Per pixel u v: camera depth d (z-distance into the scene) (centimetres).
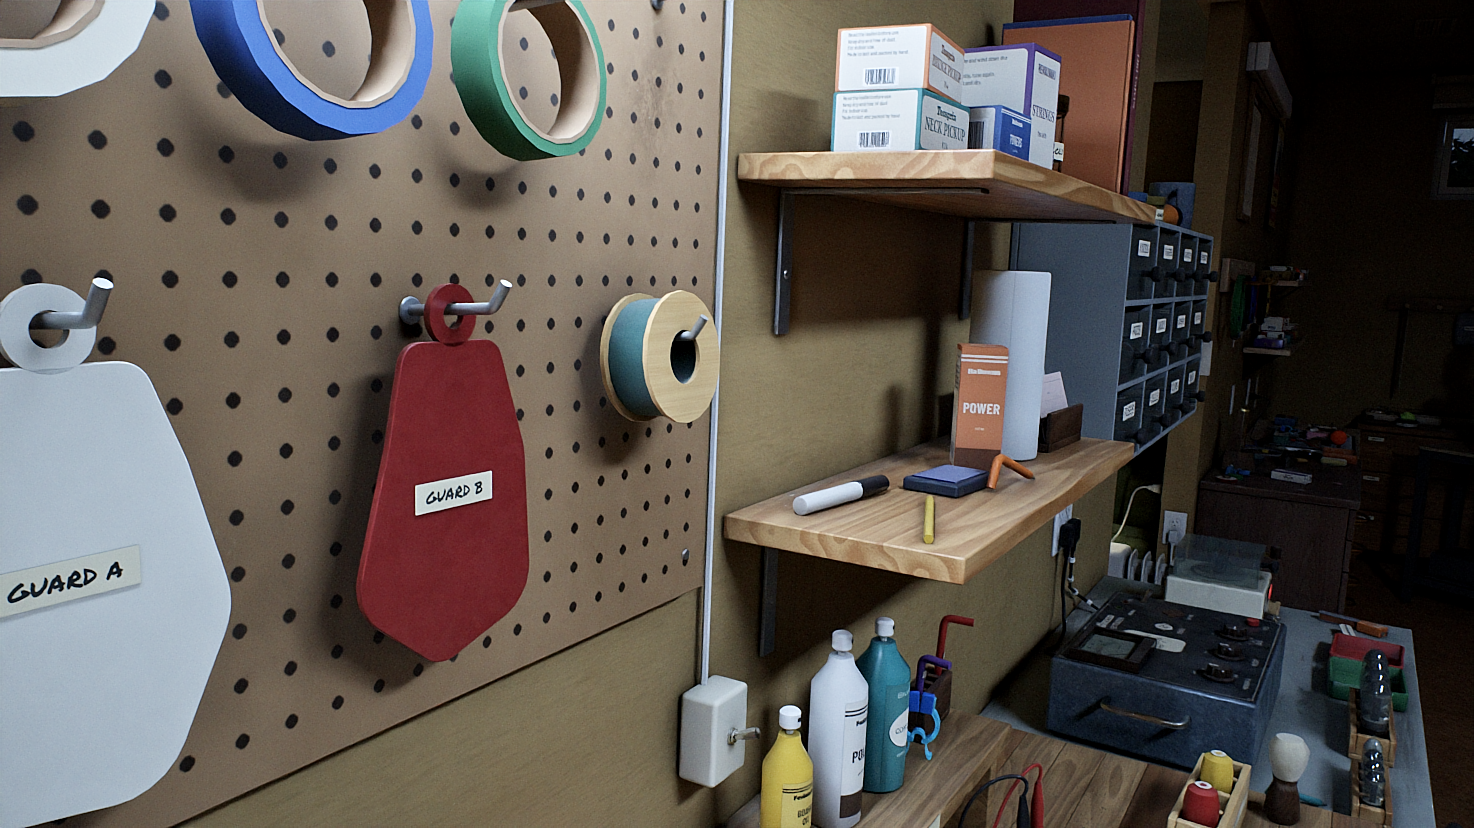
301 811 51.9
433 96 51.4
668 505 73.2
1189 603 188.6
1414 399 569.9
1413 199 561.1
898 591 120.3
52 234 37.2
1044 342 111.6
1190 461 350.9
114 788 37.8
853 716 87.2
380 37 45.1
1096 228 136.8
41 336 37.3
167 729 39.4
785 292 88.0
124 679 37.8
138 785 38.6
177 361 41.7
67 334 35.3
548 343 60.6
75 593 36.1
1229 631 155.3
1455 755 342.1
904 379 114.9
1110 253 136.2
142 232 40.0
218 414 43.4
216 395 43.3
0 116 35.5
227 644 44.9
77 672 36.4
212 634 40.6
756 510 85.6
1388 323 572.5
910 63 75.1
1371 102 566.3
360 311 49.0
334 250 47.4
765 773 82.3
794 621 97.6
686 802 84.1
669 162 69.0
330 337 47.7
